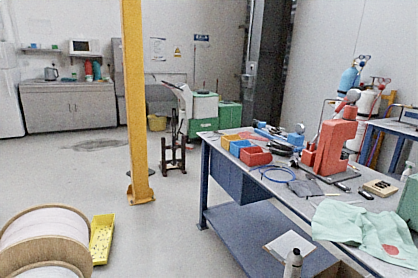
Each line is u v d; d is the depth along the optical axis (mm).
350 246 822
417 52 2648
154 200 2464
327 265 1574
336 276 1408
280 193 1117
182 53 5271
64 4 4131
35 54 4165
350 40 3294
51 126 4095
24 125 4034
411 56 2700
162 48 5053
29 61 4159
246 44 5747
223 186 1752
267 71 4563
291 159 1488
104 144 3826
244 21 5677
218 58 5676
